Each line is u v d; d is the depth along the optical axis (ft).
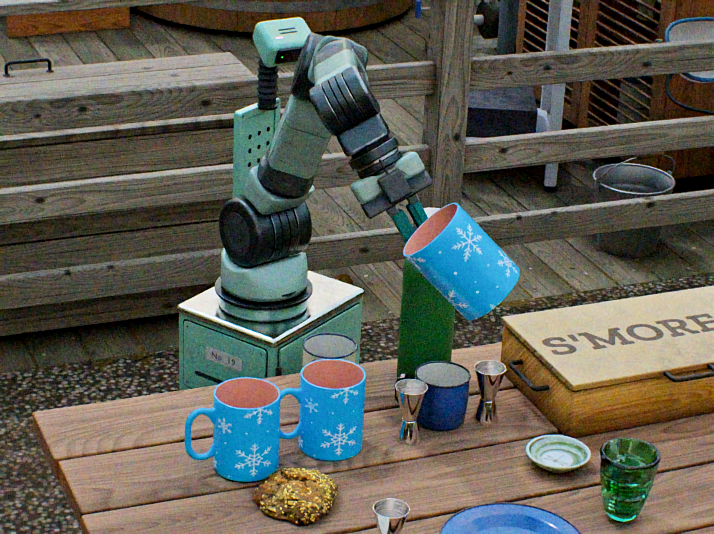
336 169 14.724
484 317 15.544
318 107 7.389
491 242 7.310
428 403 8.664
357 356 9.954
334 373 8.564
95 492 8.060
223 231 9.403
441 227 7.473
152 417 8.722
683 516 8.085
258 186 9.114
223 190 14.398
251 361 9.340
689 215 16.364
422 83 14.705
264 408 8.063
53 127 13.606
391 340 15.054
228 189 14.412
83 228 14.380
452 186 15.116
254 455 8.143
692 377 8.701
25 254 14.273
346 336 9.056
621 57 15.360
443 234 7.173
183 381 9.712
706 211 16.424
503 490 8.235
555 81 15.199
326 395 8.272
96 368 14.347
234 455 8.143
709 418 8.953
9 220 13.778
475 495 8.185
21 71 15.417
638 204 16.082
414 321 8.957
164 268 14.480
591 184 18.595
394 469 8.370
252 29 22.693
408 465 8.410
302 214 9.337
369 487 8.211
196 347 9.552
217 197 14.403
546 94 19.155
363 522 7.932
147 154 14.333
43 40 22.404
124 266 14.332
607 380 8.623
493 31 21.743
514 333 9.096
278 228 9.237
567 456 8.488
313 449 8.416
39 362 14.386
